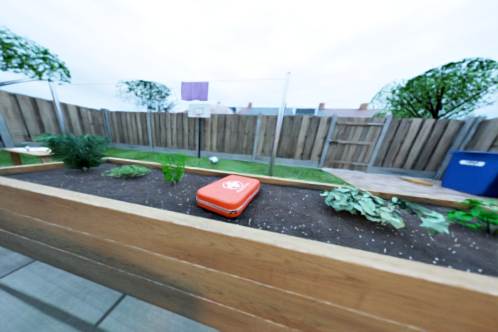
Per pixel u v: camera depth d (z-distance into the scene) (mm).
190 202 420
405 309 205
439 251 281
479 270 242
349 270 209
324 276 222
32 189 369
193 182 607
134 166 659
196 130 3355
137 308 364
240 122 3076
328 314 241
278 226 328
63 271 446
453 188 1865
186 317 350
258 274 254
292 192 568
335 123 2632
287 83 1119
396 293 201
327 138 2714
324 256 213
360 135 2594
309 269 225
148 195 448
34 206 380
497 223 338
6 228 462
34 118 2715
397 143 2490
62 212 354
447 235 340
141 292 369
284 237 249
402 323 215
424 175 2529
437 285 185
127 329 324
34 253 464
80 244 376
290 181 642
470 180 1720
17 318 330
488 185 1591
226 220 339
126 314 351
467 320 188
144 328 328
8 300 363
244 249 246
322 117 2654
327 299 233
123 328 325
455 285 180
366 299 216
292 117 2788
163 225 279
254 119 2989
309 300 243
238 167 2387
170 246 291
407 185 1935
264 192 544
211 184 454
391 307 209
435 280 185
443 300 188
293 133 2850
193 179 650
